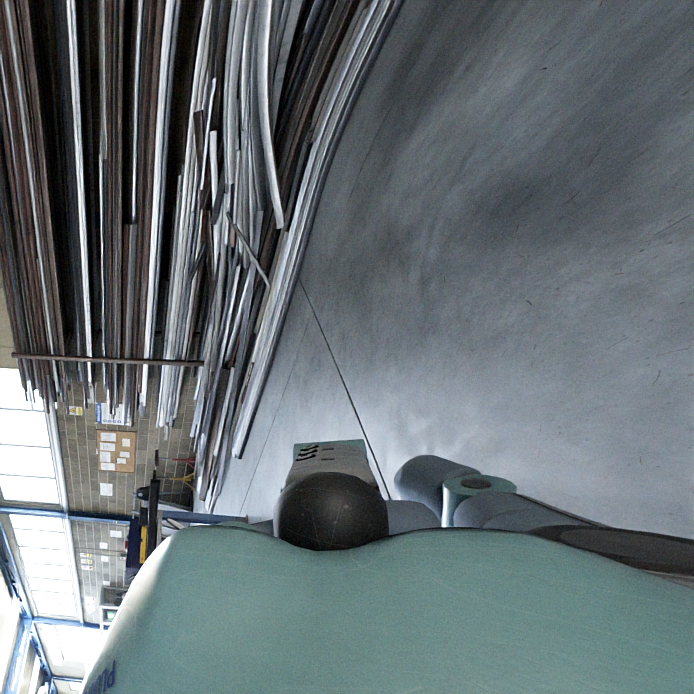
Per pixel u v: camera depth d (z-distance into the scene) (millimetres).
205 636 52
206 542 62
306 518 60
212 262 4497
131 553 4313
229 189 3667
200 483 6002
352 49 2622
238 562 57
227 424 5015
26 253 5082
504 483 111
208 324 5471
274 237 3543
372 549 53
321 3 3070
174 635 53
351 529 57
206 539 62
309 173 2976
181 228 4788
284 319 3493
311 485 62
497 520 100
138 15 3672
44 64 4249
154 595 59
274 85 3078
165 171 4240
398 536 54
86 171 4791
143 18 3709
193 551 61
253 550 58
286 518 62
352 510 57
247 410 4430
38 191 4605
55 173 5054
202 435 5548
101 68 3875
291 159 3133
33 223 4873
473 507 107
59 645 16834
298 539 60
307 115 2955
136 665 55
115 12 3591
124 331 5687
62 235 5487
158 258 4884
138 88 3924
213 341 4730
